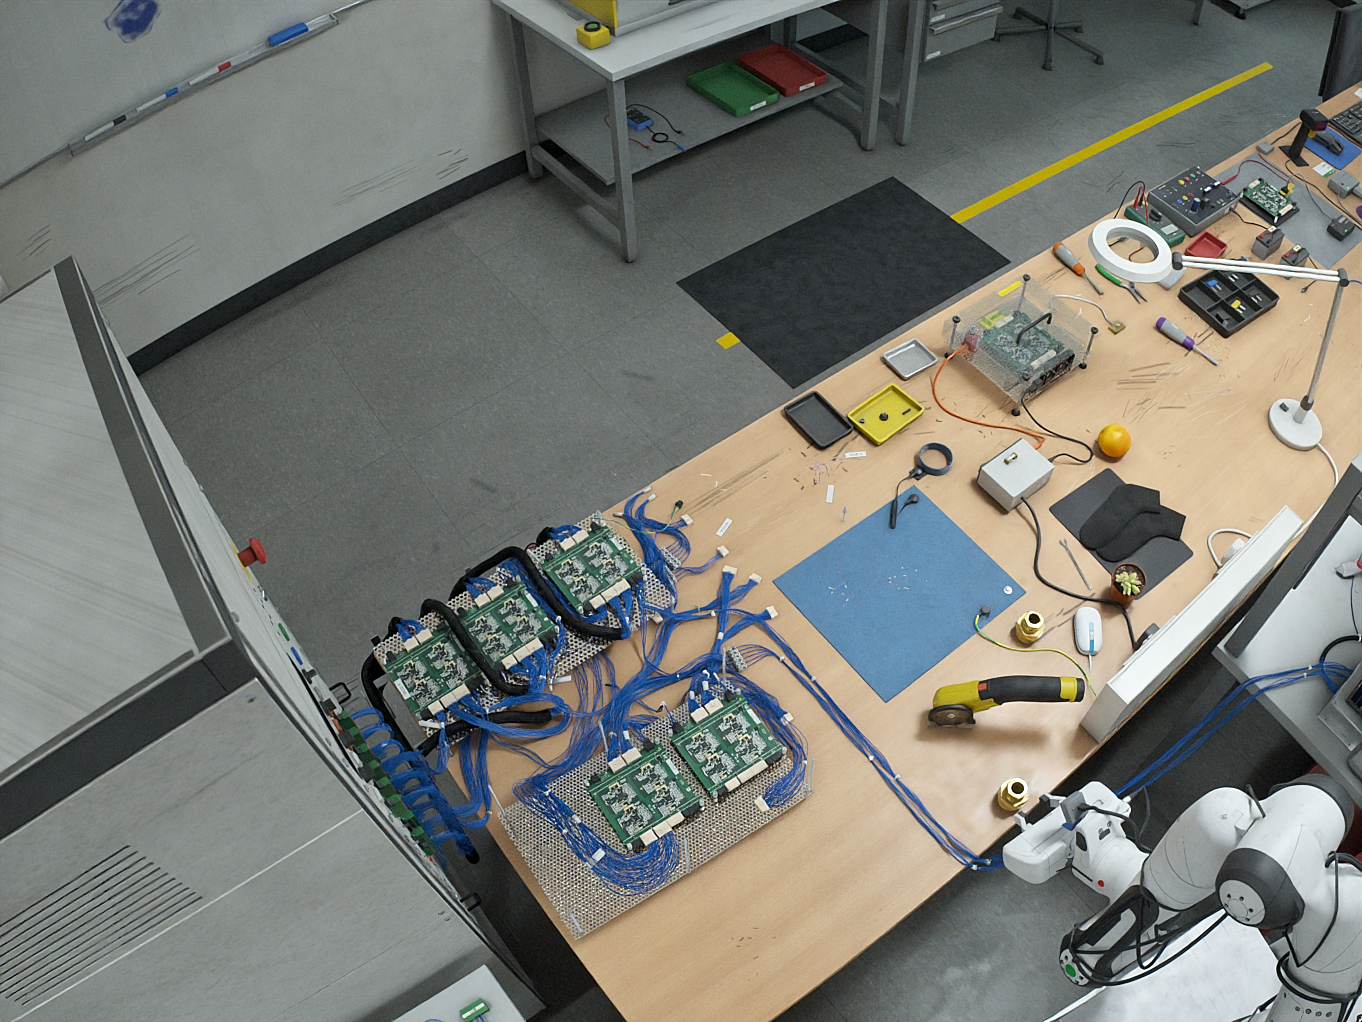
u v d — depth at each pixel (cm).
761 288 345.4
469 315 342.9
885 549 189.9
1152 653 158.9
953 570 186.9
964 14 355.1
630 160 349.4
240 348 339.5
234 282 337.8
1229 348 218.6
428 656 174.3
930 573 186.7
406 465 307.0
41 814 71.8
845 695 173.8
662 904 154.1
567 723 172.2
